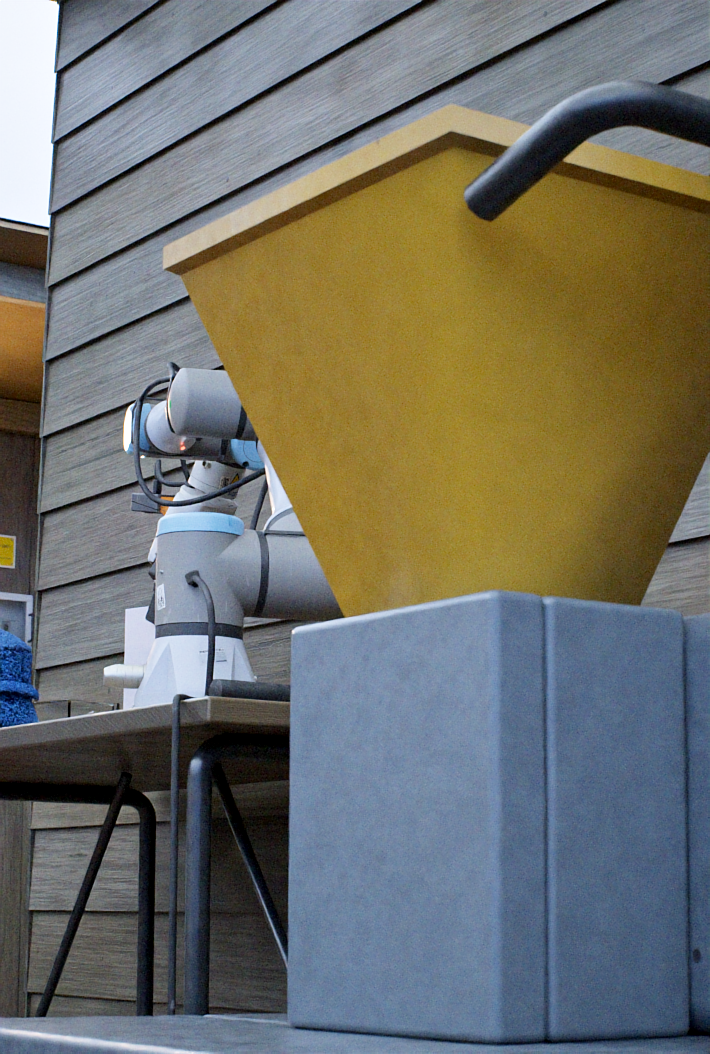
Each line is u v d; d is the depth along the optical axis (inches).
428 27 104.18
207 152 121.16
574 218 46.60
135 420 98.05
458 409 46.30
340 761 48.63
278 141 114.56
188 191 122.24
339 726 48.81
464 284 45.30
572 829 44.97
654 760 46.58
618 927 45.31
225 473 103.60
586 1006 44.51
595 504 48.27
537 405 46.90
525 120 96.67
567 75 94.61
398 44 106.20
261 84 116.59
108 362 128.40
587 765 45.46
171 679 82.88
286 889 106.10
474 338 45.67
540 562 47.68
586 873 45.02
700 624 47.59
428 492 47.75
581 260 46.90
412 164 45.69
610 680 46.18
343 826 48.25
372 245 47.41
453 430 46.59
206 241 52.18
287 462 51.80
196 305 53.45
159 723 77.43
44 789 110.12
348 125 108.82
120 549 124.29
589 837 45.21
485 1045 43.23
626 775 46.05
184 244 53.08
